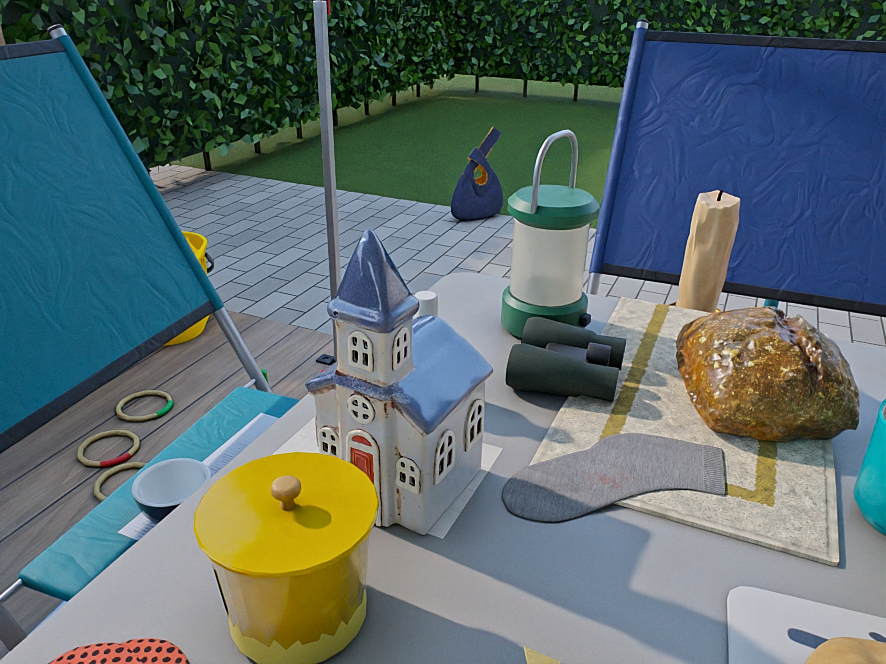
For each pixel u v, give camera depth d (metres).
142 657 0.450
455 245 3.078
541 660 0.432
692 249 1.064
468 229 3.260
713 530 0.559
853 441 0.668
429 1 5.571
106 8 3.038
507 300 0.833
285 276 2.756
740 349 0.660
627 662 0.455
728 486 0.602
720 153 1.332
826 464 0.630
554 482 0.600
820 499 0.589
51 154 1.033
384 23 5.125
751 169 1.314
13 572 1.431
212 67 3.539
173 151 3.464
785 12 5.117
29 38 2.694
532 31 5.861
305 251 2.990
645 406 0.707
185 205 3.505
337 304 0.489
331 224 1.963
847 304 1.257
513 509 0.576
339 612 0.437
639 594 0.504
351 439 0.533
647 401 0.715
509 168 4.206
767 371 0.639
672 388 0.738
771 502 0.585
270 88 4.122
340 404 0.528
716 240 1.037
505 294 0.844
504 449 0.649
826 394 0.631
